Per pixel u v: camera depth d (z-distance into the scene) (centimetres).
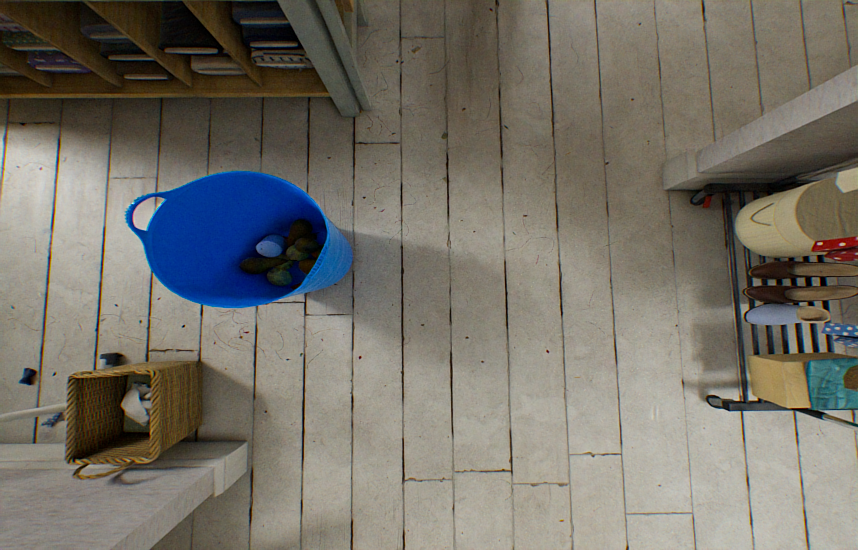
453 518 103.0
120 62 95.3
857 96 61.3
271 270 99.4
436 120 113.3
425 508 102.8
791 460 104.9
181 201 73.7
